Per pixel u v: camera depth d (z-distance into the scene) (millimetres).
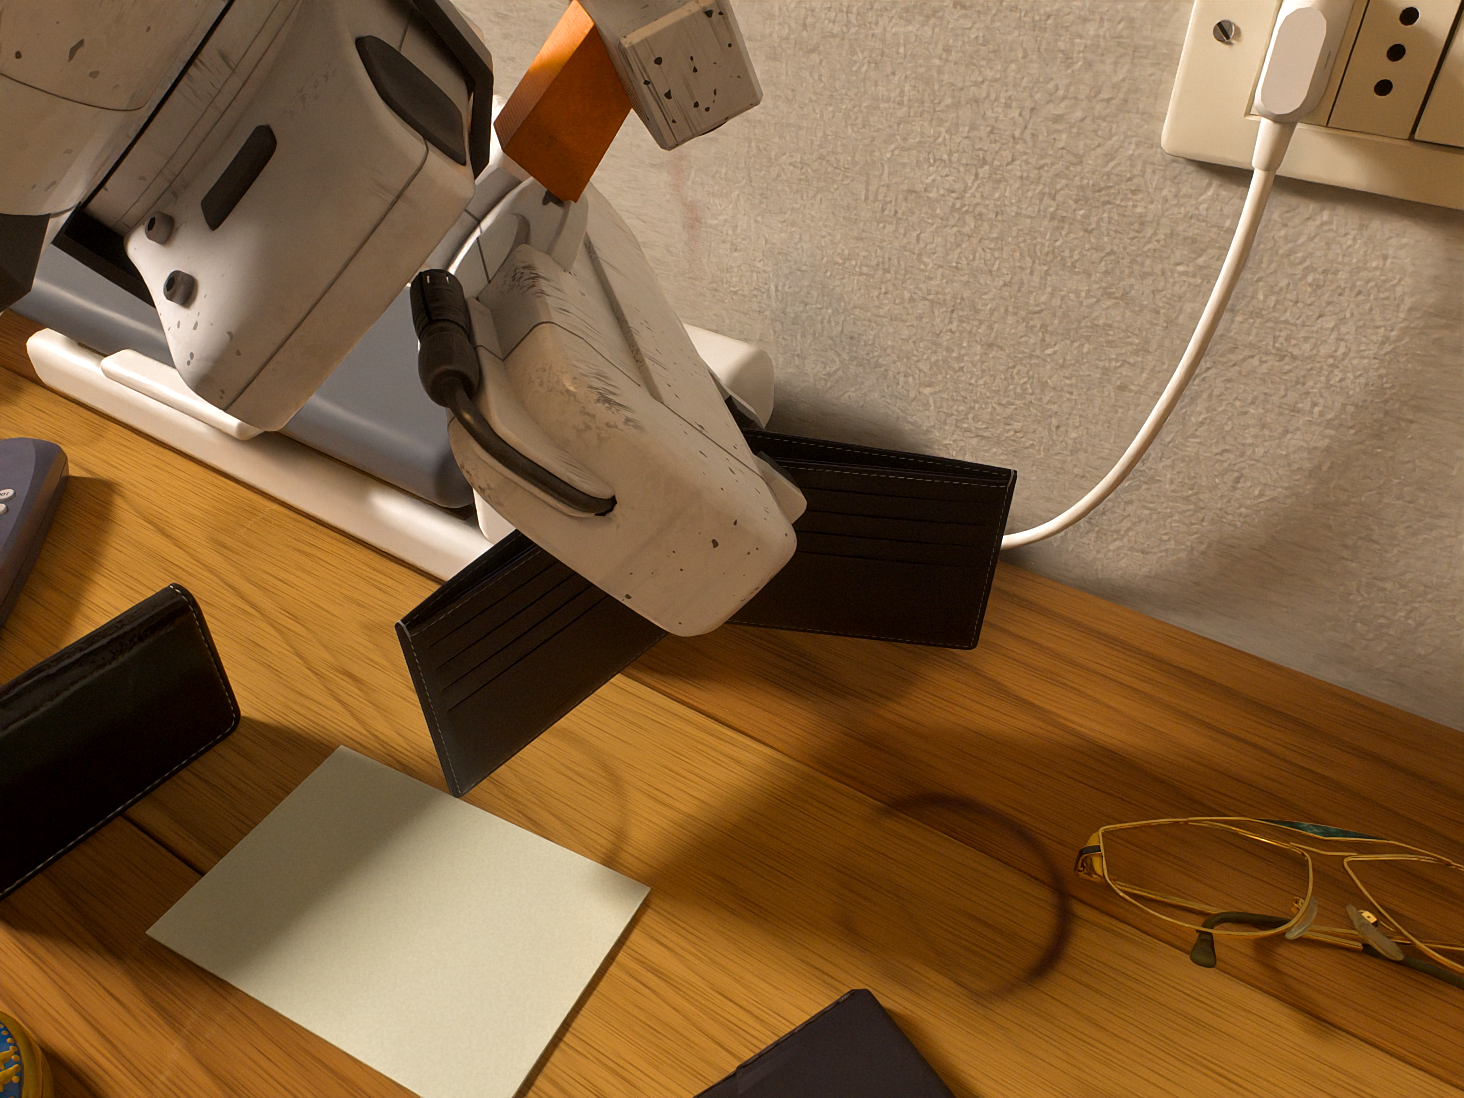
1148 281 389
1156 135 362
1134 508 441
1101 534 456
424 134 192
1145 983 322
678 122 231
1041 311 418
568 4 463
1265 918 330
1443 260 335
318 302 190
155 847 358
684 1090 297
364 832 361
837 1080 289
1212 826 356
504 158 299
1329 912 341
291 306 189
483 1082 297
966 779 382
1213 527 426
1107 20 352
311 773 381
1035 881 349
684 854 357
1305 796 376
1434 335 348
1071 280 405
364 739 395
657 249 508
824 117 425
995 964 326
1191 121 346
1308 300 363
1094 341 412
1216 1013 315
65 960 326
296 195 188
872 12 393
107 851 357
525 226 277
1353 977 324
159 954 328
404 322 484
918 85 398
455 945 329
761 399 469
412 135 185
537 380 215
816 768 387
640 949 330
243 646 433
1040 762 388
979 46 378
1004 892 346
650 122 231
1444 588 388
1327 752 392
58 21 130
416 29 221
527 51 489
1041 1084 298
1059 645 435
